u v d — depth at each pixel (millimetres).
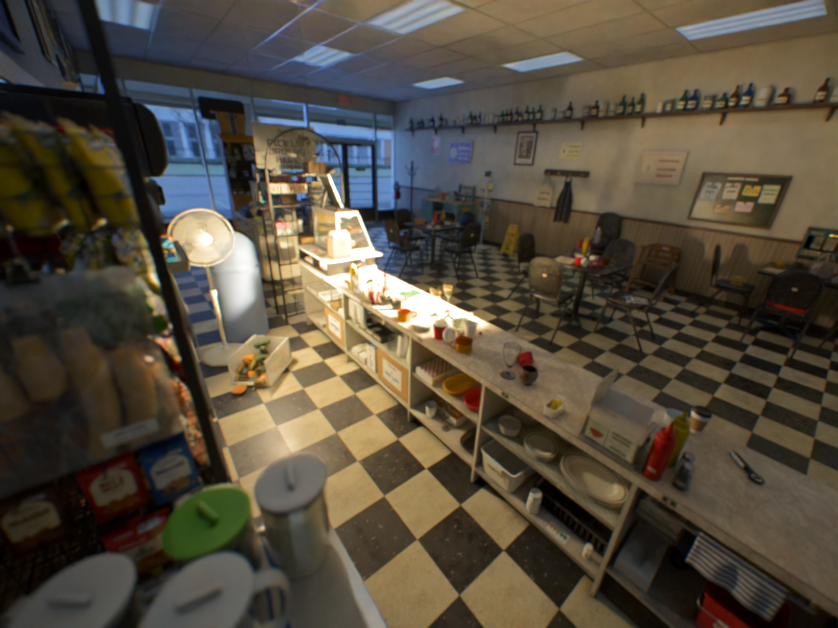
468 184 8024
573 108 5828
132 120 1549
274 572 607
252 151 7105
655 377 3142
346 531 1730
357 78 6799
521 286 5336
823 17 3326
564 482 1542
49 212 620
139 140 1585
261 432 2320
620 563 1397
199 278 5051
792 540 1011
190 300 4300
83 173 627
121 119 593
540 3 3305
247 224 4919
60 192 614
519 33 4085
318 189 3565
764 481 1202
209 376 2869
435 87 7305
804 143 3947
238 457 2121
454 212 7733
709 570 1097
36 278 583
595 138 5665
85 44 5347
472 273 5853
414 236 6241
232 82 7073
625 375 3151
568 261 3945
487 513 1851
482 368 1788
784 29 3637
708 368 3326
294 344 3412
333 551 869
